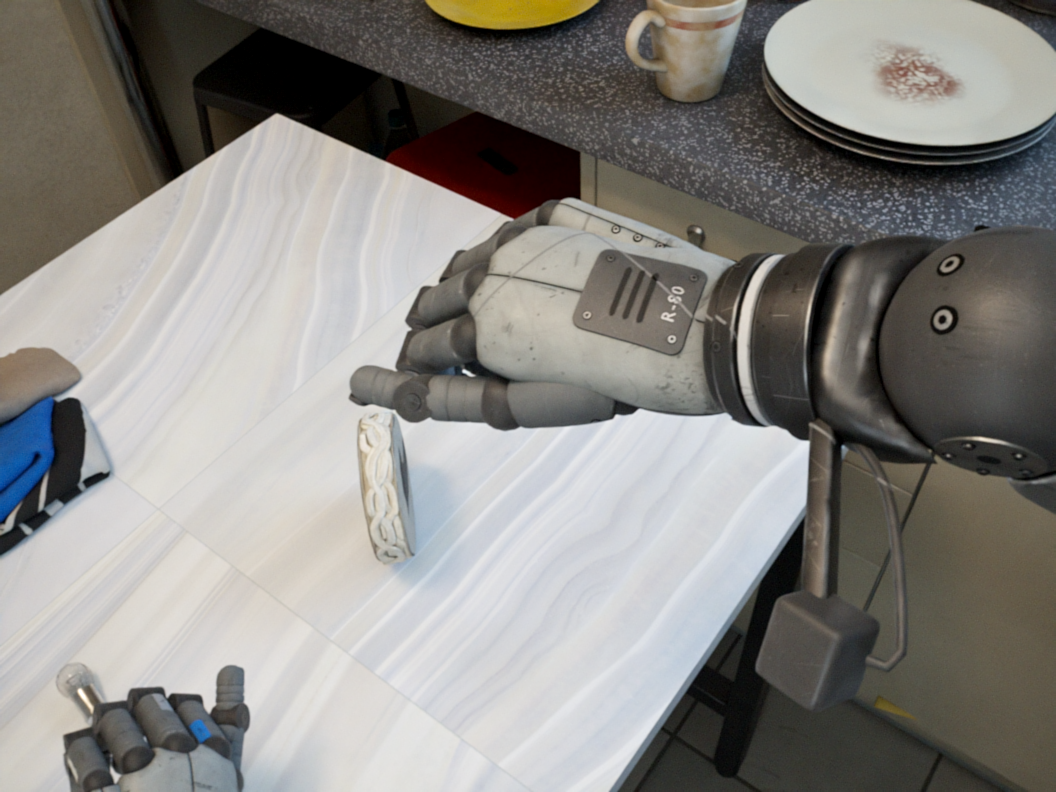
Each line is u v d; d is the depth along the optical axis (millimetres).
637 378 335
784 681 269
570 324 341
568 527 715
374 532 634
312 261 922
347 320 867
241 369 833
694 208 937
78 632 674
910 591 1105
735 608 671
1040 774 1174
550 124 928
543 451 762
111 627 676
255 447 777
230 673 542
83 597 693
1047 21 981
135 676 651
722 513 717
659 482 738
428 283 894
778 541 699
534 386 352
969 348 260
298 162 1027
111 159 1678
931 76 874
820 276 298
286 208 977
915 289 280
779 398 304
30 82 1499
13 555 719
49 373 812
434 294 389
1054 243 265
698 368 330
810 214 807
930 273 277
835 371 296
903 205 797
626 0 1041
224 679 540
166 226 967
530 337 344
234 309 883
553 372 345
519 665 645
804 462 744
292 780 601
